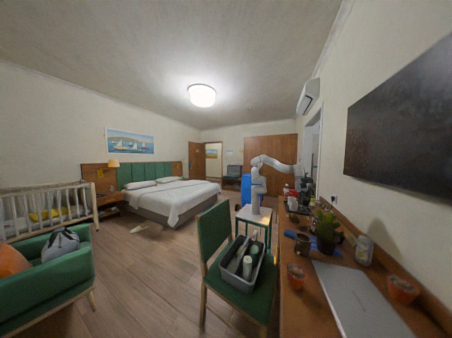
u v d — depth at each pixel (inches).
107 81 74.24
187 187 107.09
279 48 51.75
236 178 165.26
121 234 72.49
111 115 97.38
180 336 30.14
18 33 42.02
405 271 17.43
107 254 56.83
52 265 27.91
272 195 146.01
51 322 31.09
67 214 64.79
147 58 57.30
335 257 23.77
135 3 35.72
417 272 16.21
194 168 190.80
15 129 59.07
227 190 175.74
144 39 47.67
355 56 32.93
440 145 12.97
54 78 68.71
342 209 37.97
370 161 24.12
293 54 54.65
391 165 19.37
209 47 51.73
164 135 145.36
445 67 12.34
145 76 70.39
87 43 48.37
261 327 22.06
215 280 28.97
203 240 30.28
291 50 52.57
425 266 15.31
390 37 21.76
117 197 90.87
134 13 38.43
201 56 56.52
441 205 14.19
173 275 47.31
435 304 13.17
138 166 116.67
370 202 26.52
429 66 13.94
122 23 41.36
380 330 12.40
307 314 14.82
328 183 49.38
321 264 21.61
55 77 68.57
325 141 54.10
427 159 14.27
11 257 27.82
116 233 73.32
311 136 95.01
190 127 187.12
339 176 40.83
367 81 28.36
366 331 12.44
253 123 167.87
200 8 37.48
